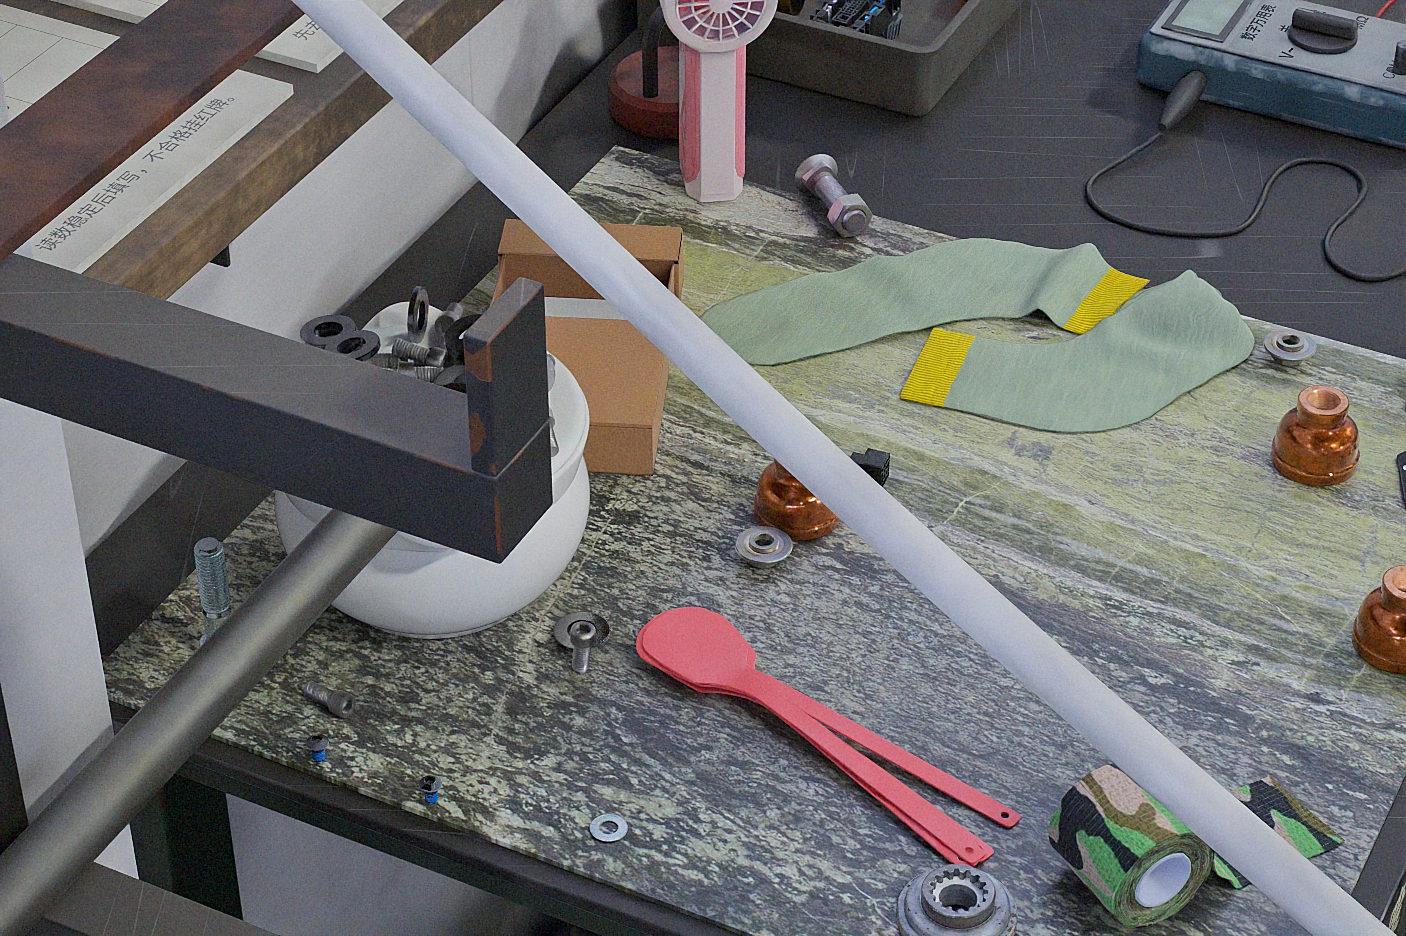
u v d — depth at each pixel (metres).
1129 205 1.726
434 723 1.376
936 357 1.599
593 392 1.522
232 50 0.948
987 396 1.571
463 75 1.738
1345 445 1.505
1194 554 1.472
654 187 1.736
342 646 1.418
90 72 0.938
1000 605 0.381
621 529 1.487
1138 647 1.417
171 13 0.967
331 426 0.803
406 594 1.372
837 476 0.388
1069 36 1.880
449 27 1.198
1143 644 1.419
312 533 1.141
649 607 1.440
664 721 1.377
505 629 1.428
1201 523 1.491
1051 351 1.603
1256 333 1.620
